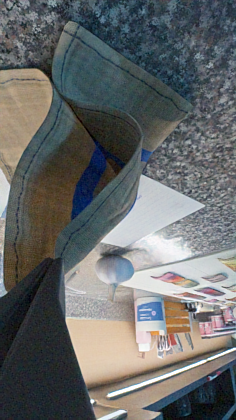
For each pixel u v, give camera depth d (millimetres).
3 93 113
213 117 132
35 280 73
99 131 123
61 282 77
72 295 690
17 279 88
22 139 141
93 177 144
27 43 94
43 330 50
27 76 106
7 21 85
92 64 102
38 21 86
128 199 118
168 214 240
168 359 1041
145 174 181
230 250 349
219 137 147
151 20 88
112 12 85
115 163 164
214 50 97
